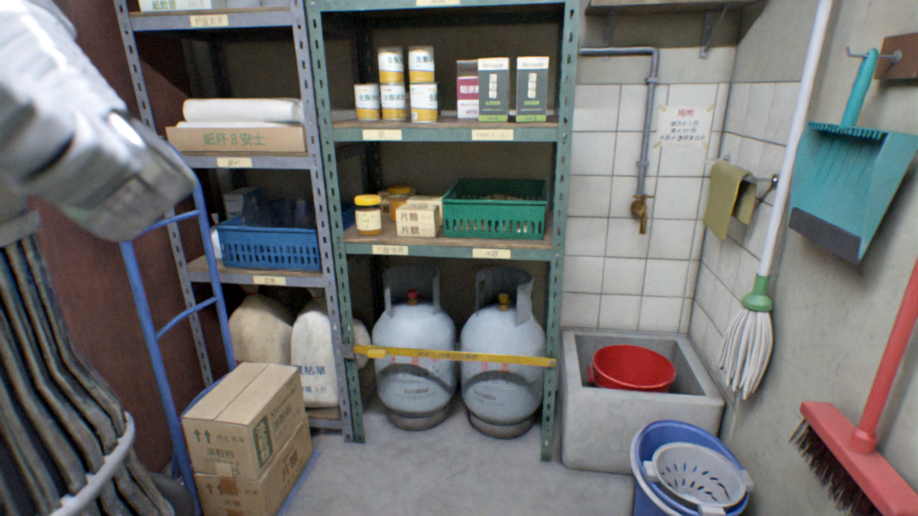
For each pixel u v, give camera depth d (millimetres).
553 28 1548
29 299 671
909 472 761
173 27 1311
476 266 1876
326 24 1387
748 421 1315
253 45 1706
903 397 779
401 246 1438
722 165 1382
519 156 1705
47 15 485
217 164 1434
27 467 642
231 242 1552
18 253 657
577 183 1704
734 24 1472
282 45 1691
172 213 1512
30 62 439
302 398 1576
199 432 1312
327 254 1591
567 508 1451
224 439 1305
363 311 2023
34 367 672
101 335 1356
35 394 692
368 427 1811
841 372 934
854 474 783
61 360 727
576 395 1495
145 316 1195
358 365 1987
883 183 754
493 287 1761
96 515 733
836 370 950
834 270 968
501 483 1546
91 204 388
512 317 1642
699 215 1681
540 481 1552
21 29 451
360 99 1455
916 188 769
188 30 1585
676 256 1744
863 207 813
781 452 1140
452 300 1944
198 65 1760
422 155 1755
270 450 1396
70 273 1257
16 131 305
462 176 1760
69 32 532
